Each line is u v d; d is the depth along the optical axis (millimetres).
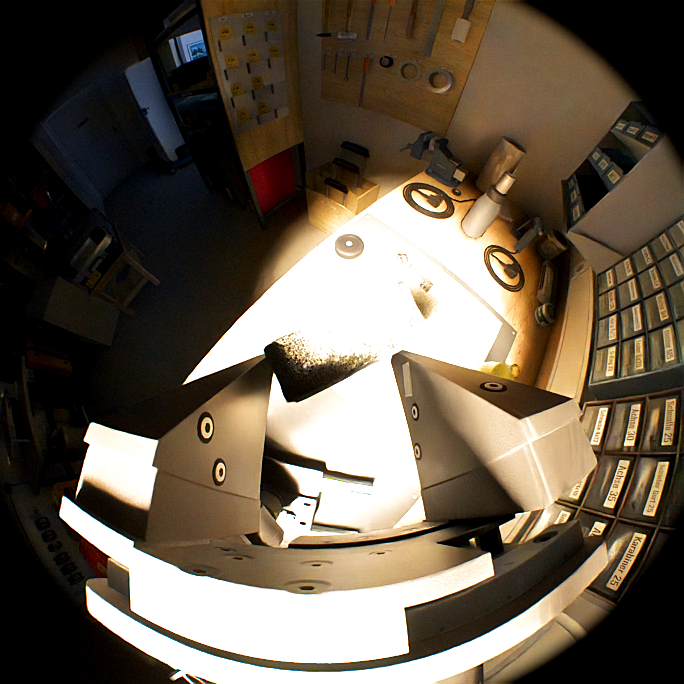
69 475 578
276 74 595
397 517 370
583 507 100
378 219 579
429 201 611
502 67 242
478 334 496
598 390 183
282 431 413
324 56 496
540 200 602
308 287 503
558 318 511
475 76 343
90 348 1233
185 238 1594
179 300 1422
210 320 1393
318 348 94
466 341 489
